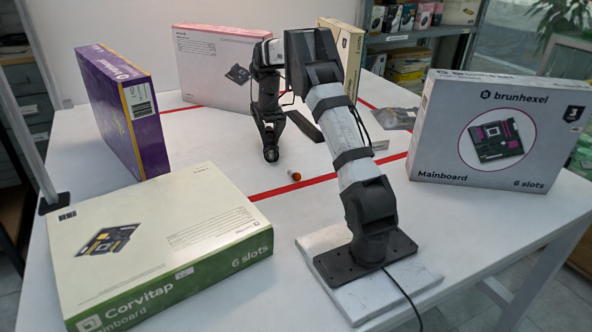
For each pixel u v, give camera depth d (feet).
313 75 2.040
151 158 2.575
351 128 1.968
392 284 1.899
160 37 4.034
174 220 2.031
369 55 6.458
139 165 2.532
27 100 3.973
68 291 1.605
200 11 4.084
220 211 2.109
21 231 4.746
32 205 5.925
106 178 2.783
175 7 3.941
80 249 1.826
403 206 2.557
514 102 2.342
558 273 4.920
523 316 3.621
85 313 1.514
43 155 4.365
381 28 5.930
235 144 3.281
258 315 1.792
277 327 1.738
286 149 3.220
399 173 2.921
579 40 4.091
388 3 5.966
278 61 2.514
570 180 2.878
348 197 1.899
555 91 2.260
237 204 2.169
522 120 2.402
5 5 4.435
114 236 1.916
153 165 2.613
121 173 2.846
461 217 2.463
